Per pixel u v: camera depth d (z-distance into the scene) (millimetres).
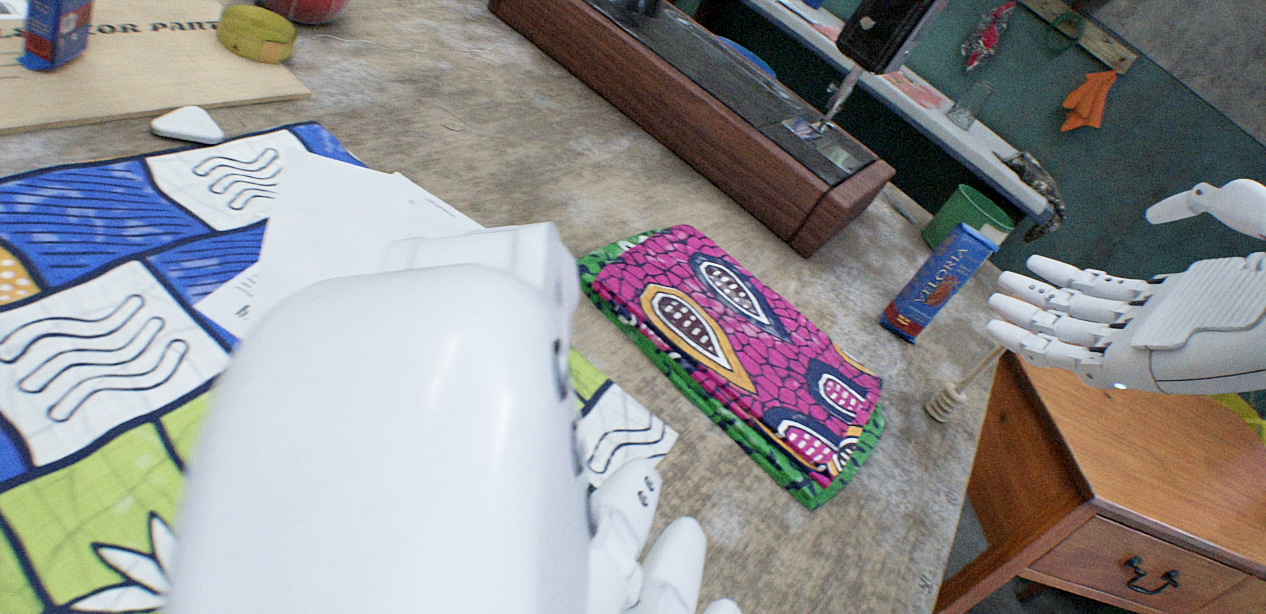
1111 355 354
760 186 694
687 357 465
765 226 705
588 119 692
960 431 597
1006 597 1950
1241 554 1027
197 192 381
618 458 391
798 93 2651
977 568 1075
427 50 641
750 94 770
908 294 650
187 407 291
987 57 2285
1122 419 1181
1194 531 999
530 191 548
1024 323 423
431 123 552
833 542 423
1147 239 2232
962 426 605
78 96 383
